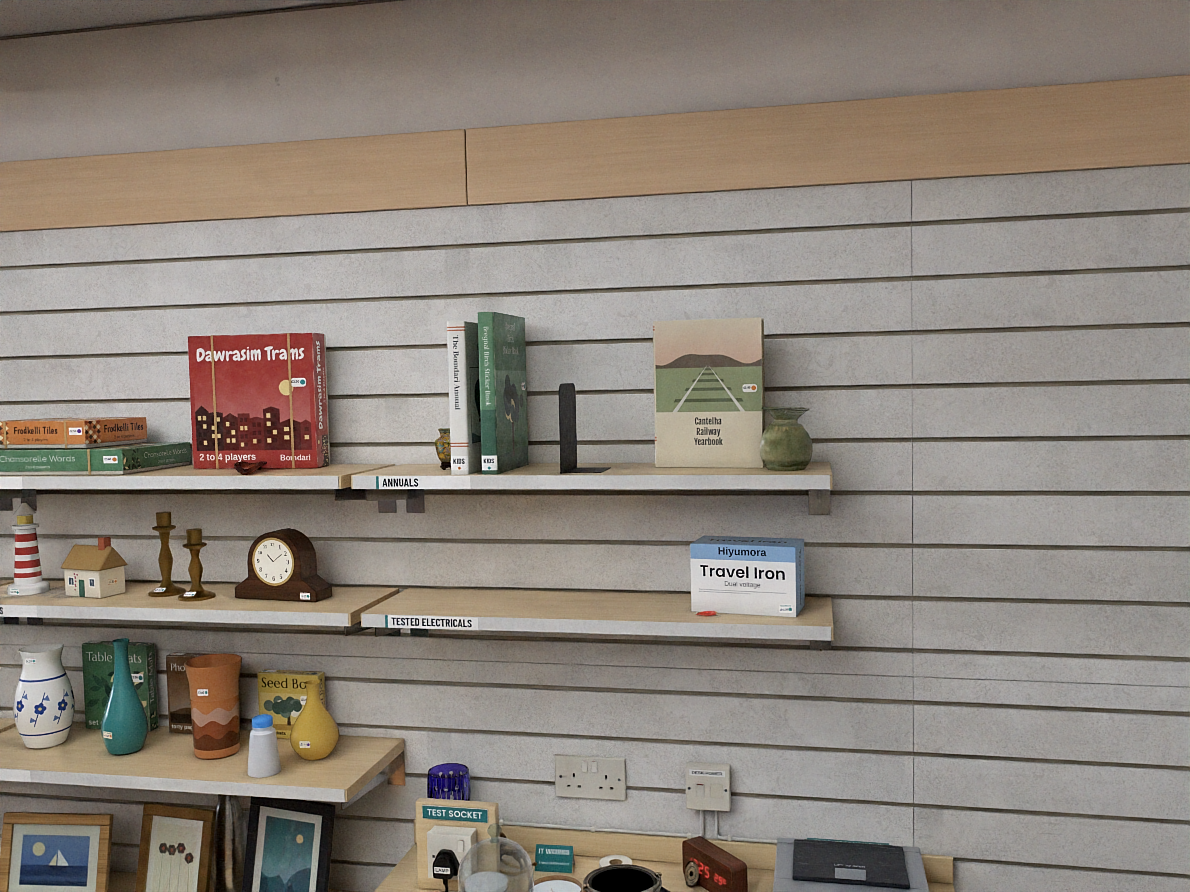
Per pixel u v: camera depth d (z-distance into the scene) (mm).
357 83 2168
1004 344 1926
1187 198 1849
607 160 2042
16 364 2356
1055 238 1897
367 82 2164
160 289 2271
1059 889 1968
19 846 2246
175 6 2151
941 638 1982
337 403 2204
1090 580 1922
